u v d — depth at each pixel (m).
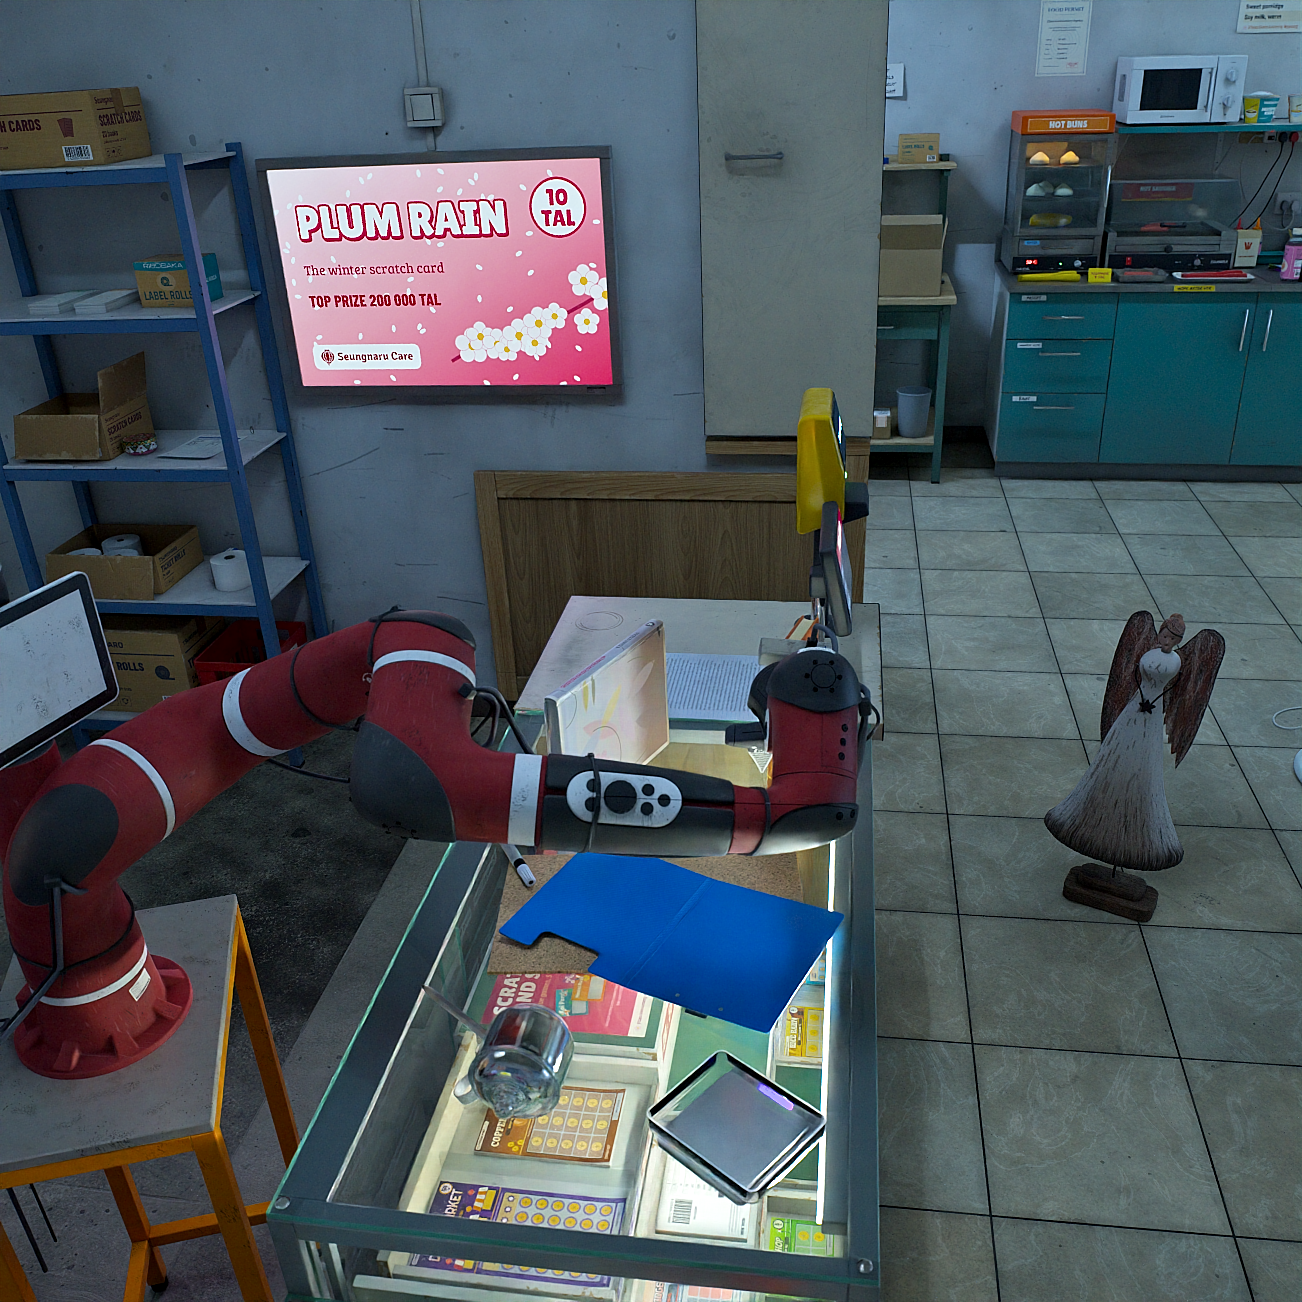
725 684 1.879
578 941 1.340
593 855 1.475
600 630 2.072
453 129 2.869
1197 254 4.923
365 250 2.998
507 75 2.795
